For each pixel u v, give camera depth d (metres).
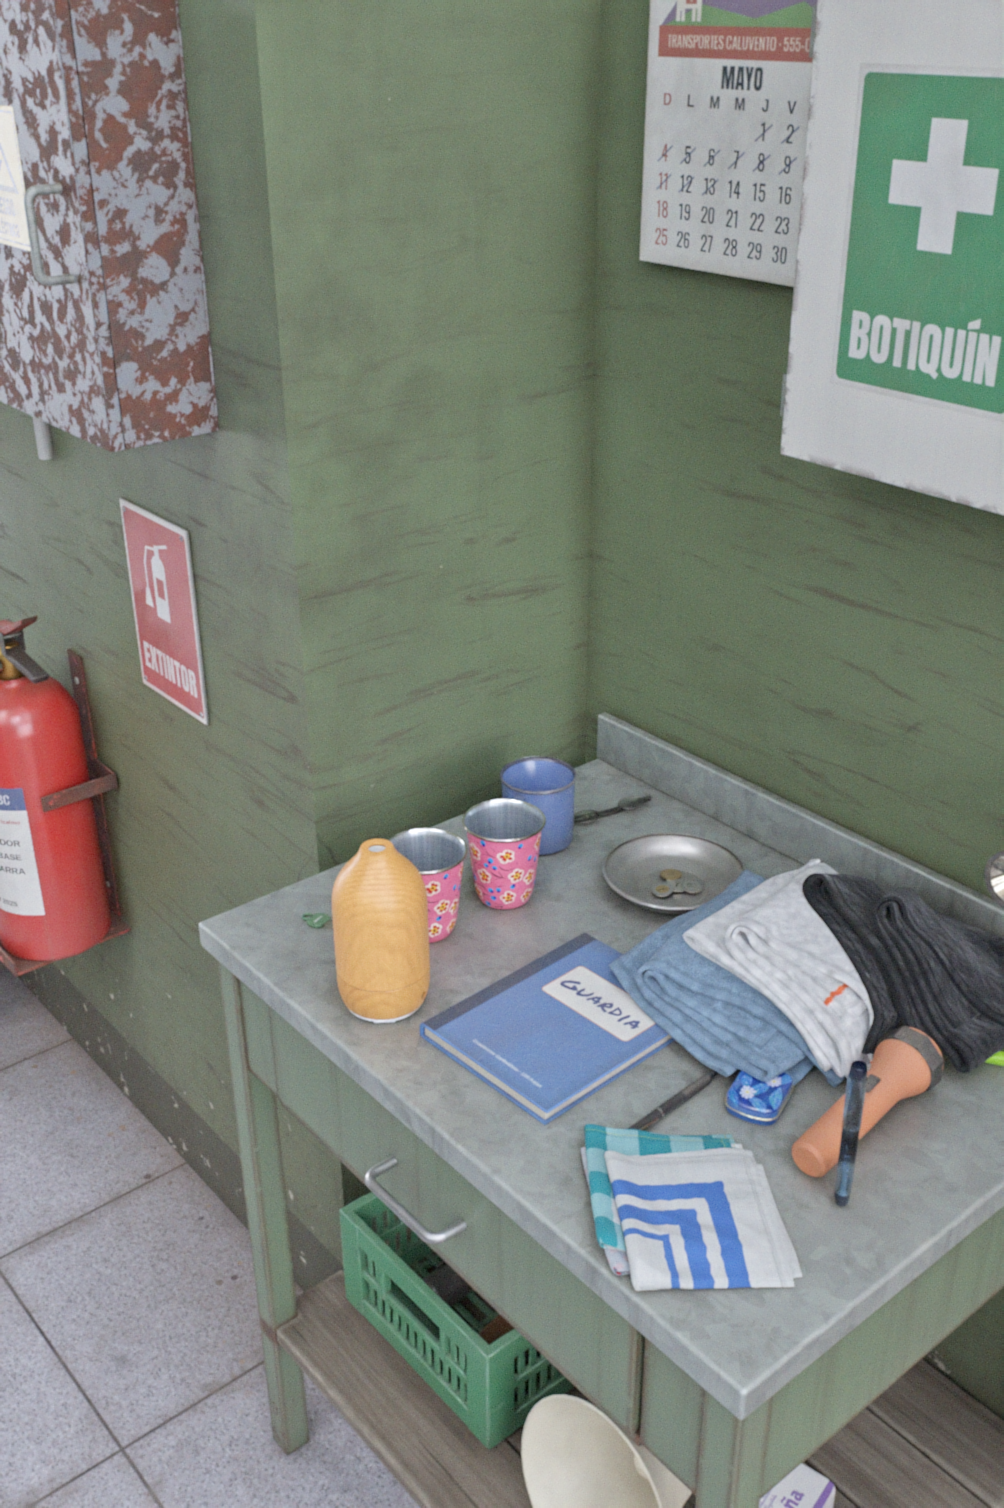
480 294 1.500
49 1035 2.577
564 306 1.577
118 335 1.404
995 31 1.020
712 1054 1.283
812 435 1.248
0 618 2.205
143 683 1.859
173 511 1.648
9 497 2.026
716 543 1.570
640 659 1.721
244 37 1.267
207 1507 1.774
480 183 1.452
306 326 1.383
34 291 1.467
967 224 1.079
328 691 1.555
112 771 2.023
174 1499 1.783
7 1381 1.936
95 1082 2.465
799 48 1.287
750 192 1.373
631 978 1.357
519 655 1.720
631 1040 1.301
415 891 1.304
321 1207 1.924
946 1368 1.680
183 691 1.761
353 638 1.551
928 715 1.421
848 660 1.478
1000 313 1.080
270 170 1.304
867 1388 1.168
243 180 1.335
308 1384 1.929
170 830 1.937
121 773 2.012
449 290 1.474
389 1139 1.325
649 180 1.464
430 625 1.615
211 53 1.314
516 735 1.765
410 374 1.479
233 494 1.528
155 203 1.382
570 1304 1.160
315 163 1.330
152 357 1.434
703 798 1.680
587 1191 1.160
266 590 1.535
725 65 1.353
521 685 1.740
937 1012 1.283
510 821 1.536
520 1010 1.340
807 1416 1.111
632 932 1.478
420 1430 1.611
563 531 1.695
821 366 1.219
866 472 1.216
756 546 1.527
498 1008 1.342
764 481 1.492
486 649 1.682
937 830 1.455
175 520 1.650
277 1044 1.458
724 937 1.331
